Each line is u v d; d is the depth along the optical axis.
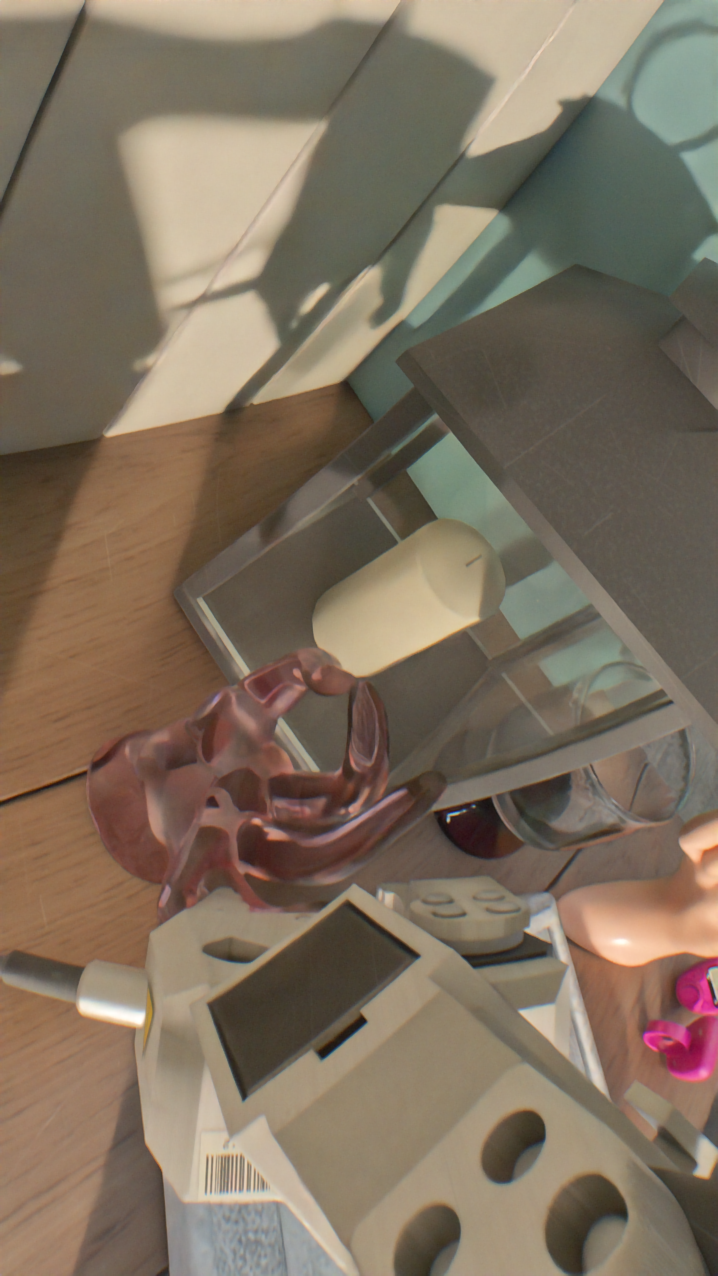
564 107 0.340
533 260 0.366
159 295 0.270
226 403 0.384
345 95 0.242
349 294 0.360
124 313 0.267
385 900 0.105
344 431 0.419
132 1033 0.112
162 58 0.191
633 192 0.326
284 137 0.240
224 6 0.189
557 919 0.165
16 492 0.292
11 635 0.235
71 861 0.164
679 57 0.314
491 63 0.275
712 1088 0.101
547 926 0.161
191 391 0.349
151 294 0.267
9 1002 0.111
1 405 0.273
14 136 0.183
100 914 0.149
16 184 0.196
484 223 0.387
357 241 0.320
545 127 0.343
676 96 0.313
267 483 0.361
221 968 0.056
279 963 0.051
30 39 0.166
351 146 0.264
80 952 0.134
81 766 0.199
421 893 0.082
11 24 0.161
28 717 0.208
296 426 0.406
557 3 0.271
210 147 0.225
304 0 0.202
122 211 0.225
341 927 0.054
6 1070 0.090
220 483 0.348
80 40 0.174
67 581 0.266
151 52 0.187
